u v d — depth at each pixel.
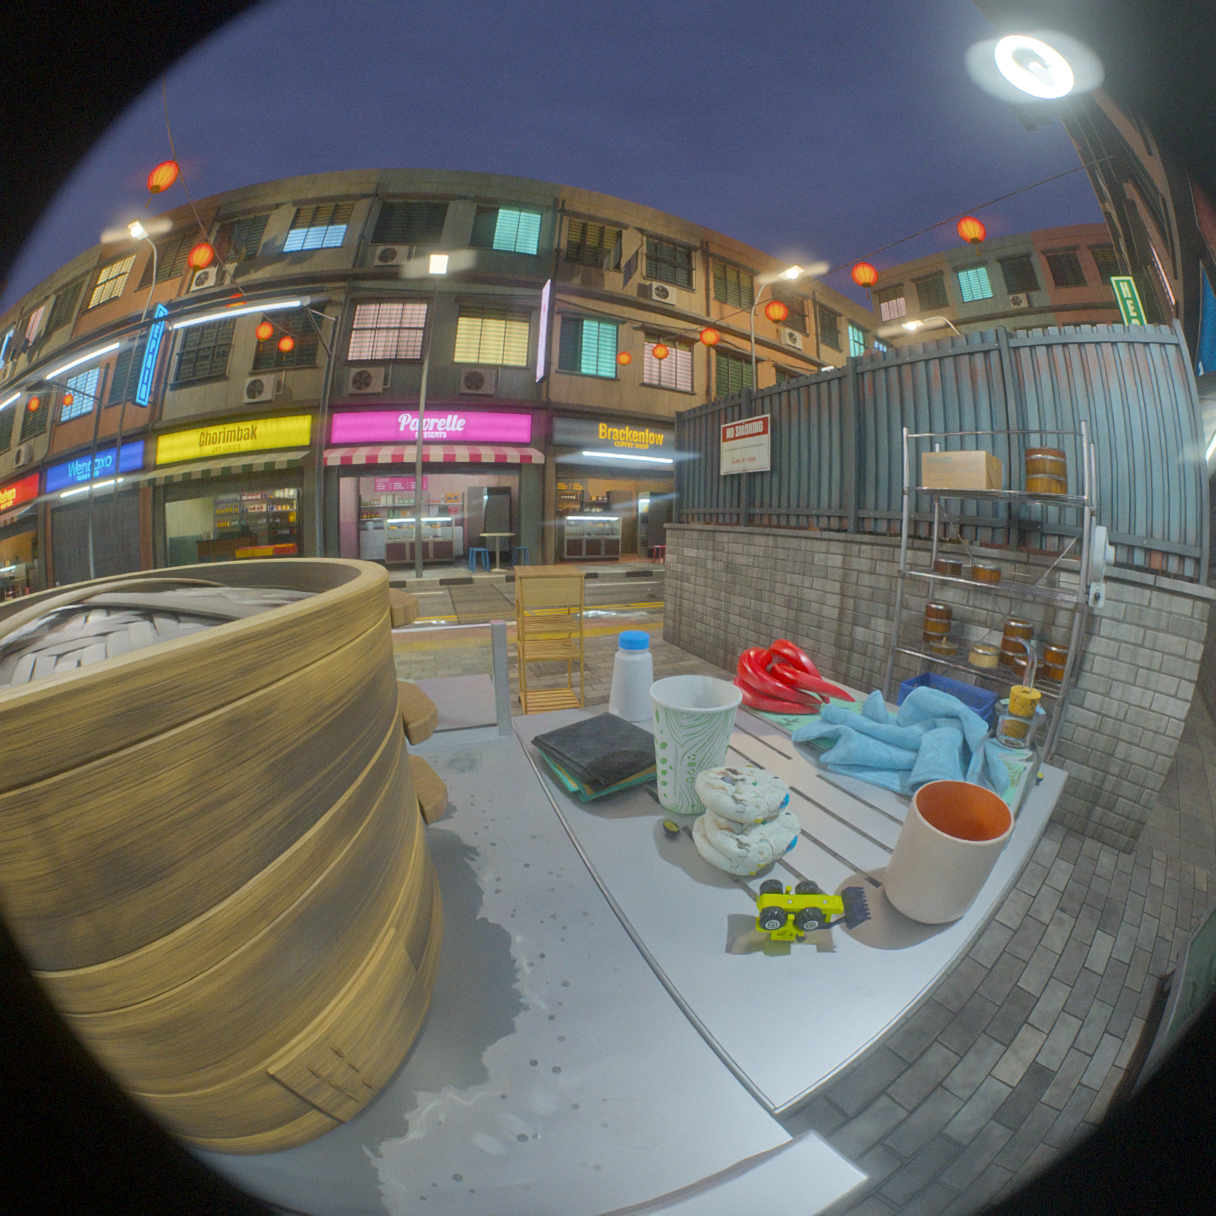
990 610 1.515
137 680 0.054
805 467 2.620
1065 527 1.199
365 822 0.145
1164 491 0.728
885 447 2.057
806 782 0.403
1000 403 1.398
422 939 0.172
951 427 1.671
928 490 1.515
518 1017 0.158
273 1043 0.056
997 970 0.602
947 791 0.250
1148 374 0.651
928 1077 0.379
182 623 0.133
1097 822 0.903
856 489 2.243
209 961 0.051
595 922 0.237
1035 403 1.232
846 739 0.424
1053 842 1.002
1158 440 0.699
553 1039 0.146
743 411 3.020
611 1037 0.150
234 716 0.084
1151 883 0.489
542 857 0.299
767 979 0.185
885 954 0.184
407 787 0.210
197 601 0.150
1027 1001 0.442
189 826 0.062
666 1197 0.051
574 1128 0.092
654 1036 0.151
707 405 3.527
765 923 0.205
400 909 0.157
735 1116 0.097
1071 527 1.171
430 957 0.175
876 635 2.116
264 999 0.063
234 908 0.068
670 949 0.215
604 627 4.693
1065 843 0.966
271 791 0.094
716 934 0.226
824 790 0.386
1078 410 1.041
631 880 0.279
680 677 0.404
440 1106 0.091
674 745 0.347
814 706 0.590
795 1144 0.062
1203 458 0.479
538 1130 0.088
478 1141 0.075
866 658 2.179
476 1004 0.162
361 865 0.134
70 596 0.094
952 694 1.614
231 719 0.083
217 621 0.148
